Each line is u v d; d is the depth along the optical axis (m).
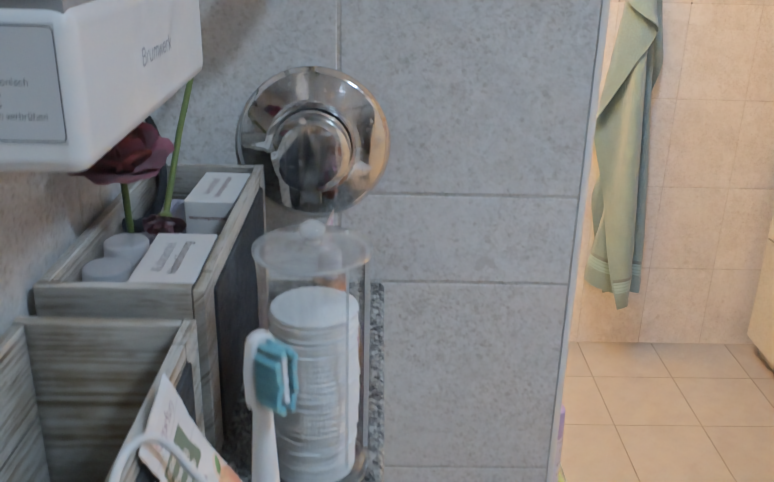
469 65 0.749
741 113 2.881
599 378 2.970
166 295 0.502
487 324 0.853
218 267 0.545
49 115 0.330
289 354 0.230
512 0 0.727
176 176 0.741
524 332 0.857
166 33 0.457
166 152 0.580
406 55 0.744
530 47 0.744
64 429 0.498
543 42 0.742
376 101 0.757
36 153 0.336
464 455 0.916
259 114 0.752
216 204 0.660
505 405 0.892
